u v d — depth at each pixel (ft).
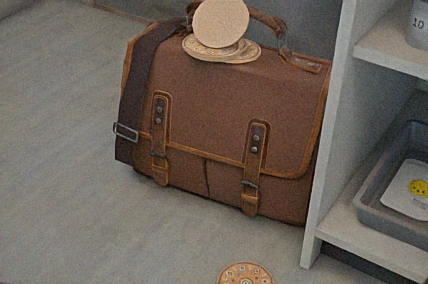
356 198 3.397
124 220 3.935
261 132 3.509
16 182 4.192
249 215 3.875
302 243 3.817
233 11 3.468
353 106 3.188
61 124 4.719
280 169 3.589
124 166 4.350
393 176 3.782
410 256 3.293
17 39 5.733
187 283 3.552
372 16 2.889
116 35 5.840
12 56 5.491
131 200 4.081
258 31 5.390
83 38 5.779
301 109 3.393
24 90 5.071
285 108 3.426
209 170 3.846
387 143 4.061
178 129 3.755
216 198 4.005
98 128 4.690
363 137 3.658
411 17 2.748
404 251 3.320
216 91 3.562
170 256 3.709
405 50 2.756
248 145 3.577
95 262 3.658
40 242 3.771
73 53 5.558
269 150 3.559
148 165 4.103
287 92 3.381
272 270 3.643
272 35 5.331
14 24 5.962
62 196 4.095
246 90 3.476
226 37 3.440
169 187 4.190
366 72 3.168
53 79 5.212
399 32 2.889
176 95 3.674
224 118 3.594
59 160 4.384
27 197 4.079
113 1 6.170
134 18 6.135
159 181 4.059
